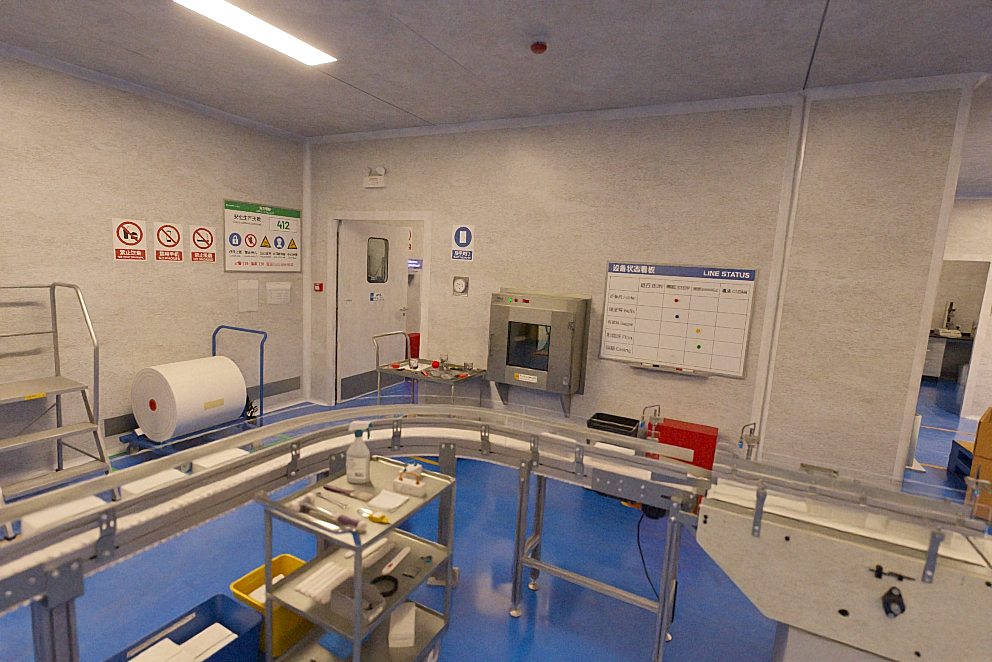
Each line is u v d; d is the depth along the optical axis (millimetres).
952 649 1602
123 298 3972
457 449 2503
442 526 2623
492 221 4425
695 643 2330
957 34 2384
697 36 2551
